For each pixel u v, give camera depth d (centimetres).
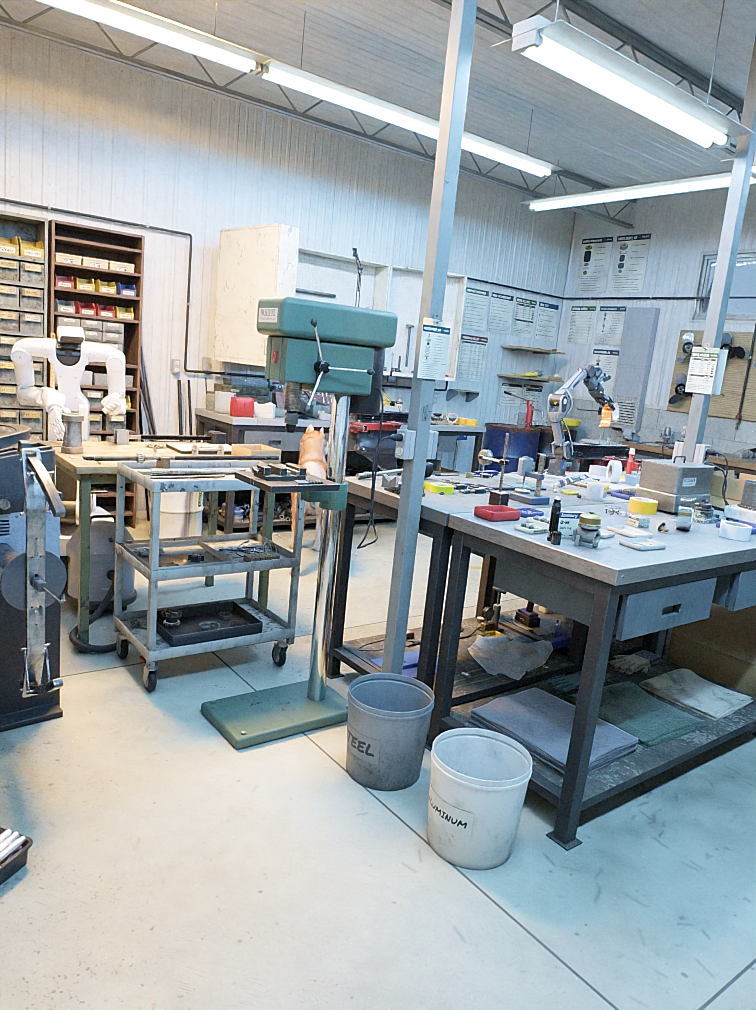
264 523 364.2
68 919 173.0
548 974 171.2
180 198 533.3
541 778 230.9
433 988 164.2
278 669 324.0
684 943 184.9
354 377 259.1
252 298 509.6
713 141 294.6
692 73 424.8
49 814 210.4
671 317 702.5
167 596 402.3
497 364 767.5
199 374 573.1
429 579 264.4
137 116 502.6
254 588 430.9
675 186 535.0
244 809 222.5
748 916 196.7
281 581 449.2
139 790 226.4
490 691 295.0
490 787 197.9
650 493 303.2
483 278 728.8
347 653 314.5
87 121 484.8
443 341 251.0
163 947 167.9
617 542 233.9
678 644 353.3
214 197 548.0
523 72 453.3
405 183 647.7
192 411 576.2
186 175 531.9
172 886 187.5
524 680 307.2
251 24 421.8
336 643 319.1
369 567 499.1
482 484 316.8
